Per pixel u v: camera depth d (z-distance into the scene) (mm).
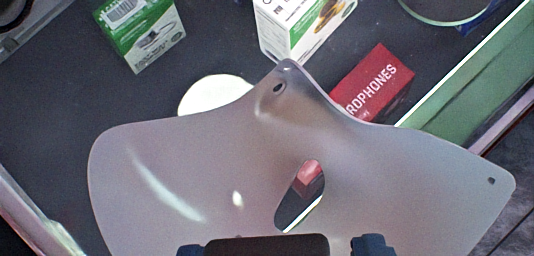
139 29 810
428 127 403
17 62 904
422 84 872
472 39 883
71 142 874
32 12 921
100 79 893
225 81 885
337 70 882
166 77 890
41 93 892
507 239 1313
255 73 886
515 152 1353
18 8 418
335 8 619
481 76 409
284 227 836
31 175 866
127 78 892
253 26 901
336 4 613
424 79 873
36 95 892
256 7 573
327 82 878
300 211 840
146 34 830
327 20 624
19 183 865
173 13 836
